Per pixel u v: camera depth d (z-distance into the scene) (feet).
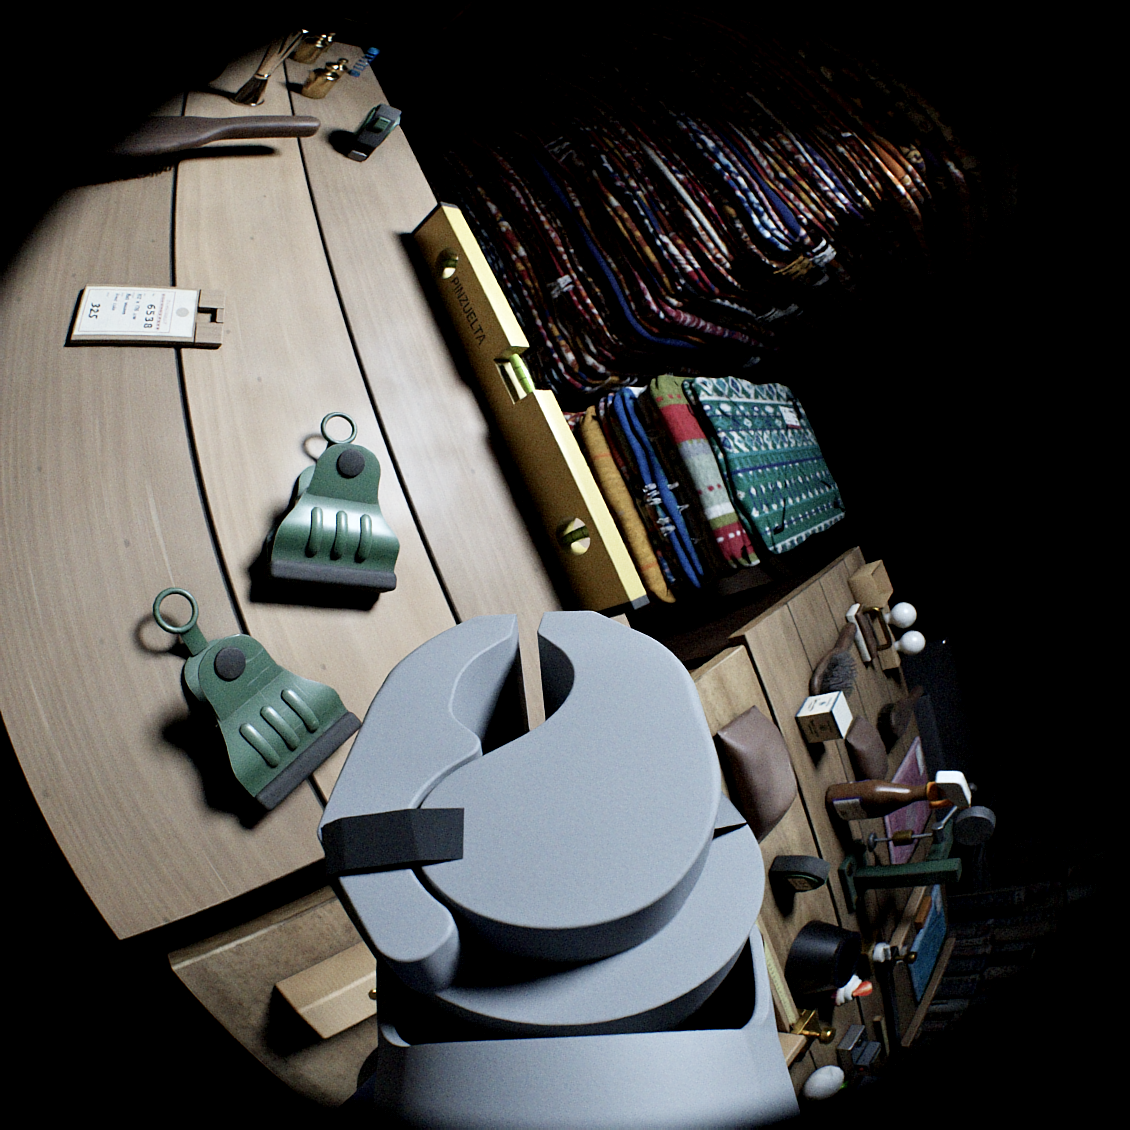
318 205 1.344
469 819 0.258
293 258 1.239
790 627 2.774
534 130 3.353
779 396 3.976
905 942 2.957
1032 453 18.417
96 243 0.827
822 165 2.357
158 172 0.960
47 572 0.691
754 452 3.351
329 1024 0.678
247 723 0.805
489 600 1.349
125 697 0.740
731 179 2.630
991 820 2.277
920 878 2.192
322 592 1.074
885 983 2.513
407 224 1.582
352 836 0.235
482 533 1.400
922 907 3.247
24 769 0.554
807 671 2.768
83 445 0.785
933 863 2.207
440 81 4.610
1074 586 18.859
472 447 1.469
